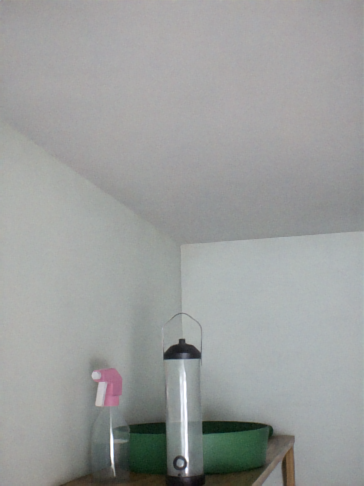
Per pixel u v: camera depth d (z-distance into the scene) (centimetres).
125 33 76.8
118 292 148.4
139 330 160.9
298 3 71.1
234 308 198.8
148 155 120.9
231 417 192.9
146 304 168.1
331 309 191.3
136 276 161.8
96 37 77.5
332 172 134.0
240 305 198.5
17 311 102.5
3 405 95.9
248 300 198.1
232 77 89.3
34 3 69.7
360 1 70.8
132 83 90.4
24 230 106.8
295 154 122.2
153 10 72.0
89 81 89.4
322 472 183.3
